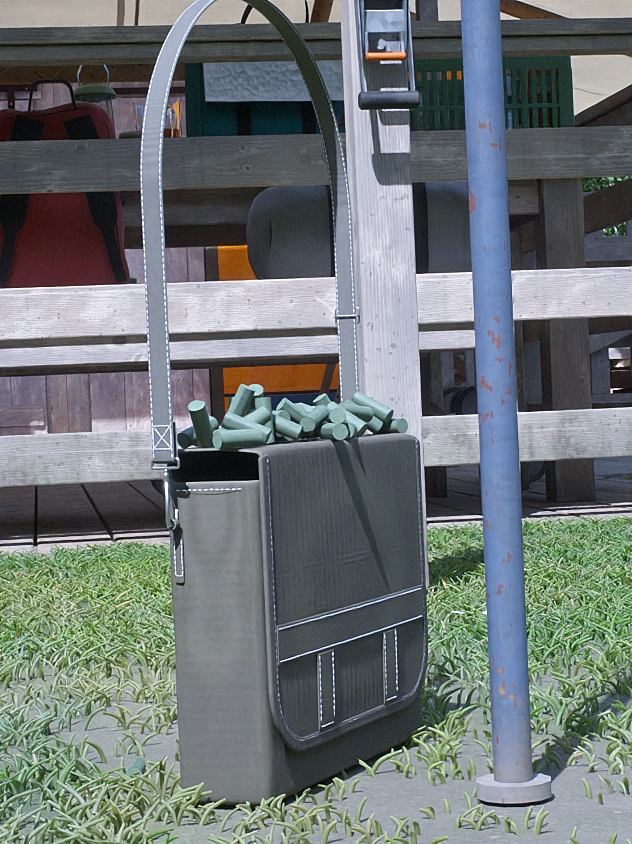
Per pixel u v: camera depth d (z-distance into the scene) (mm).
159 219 1218
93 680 1837
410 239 2408
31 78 9241
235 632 1222
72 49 3598
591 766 1299
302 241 3807
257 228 3848
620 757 1319
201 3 1289
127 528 4054
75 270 3758
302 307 3682
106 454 3632
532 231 5658
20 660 1868
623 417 3771
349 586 1320
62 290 3618
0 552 3229
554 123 4313
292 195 3817
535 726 1462
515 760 1212
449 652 1881
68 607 2483
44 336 3614
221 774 1228
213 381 10066
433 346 3838
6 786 1292
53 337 3617
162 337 1219
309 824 1155
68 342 3745
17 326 3607
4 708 1632
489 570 1216
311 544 1269
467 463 3729
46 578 2728
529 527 3434
